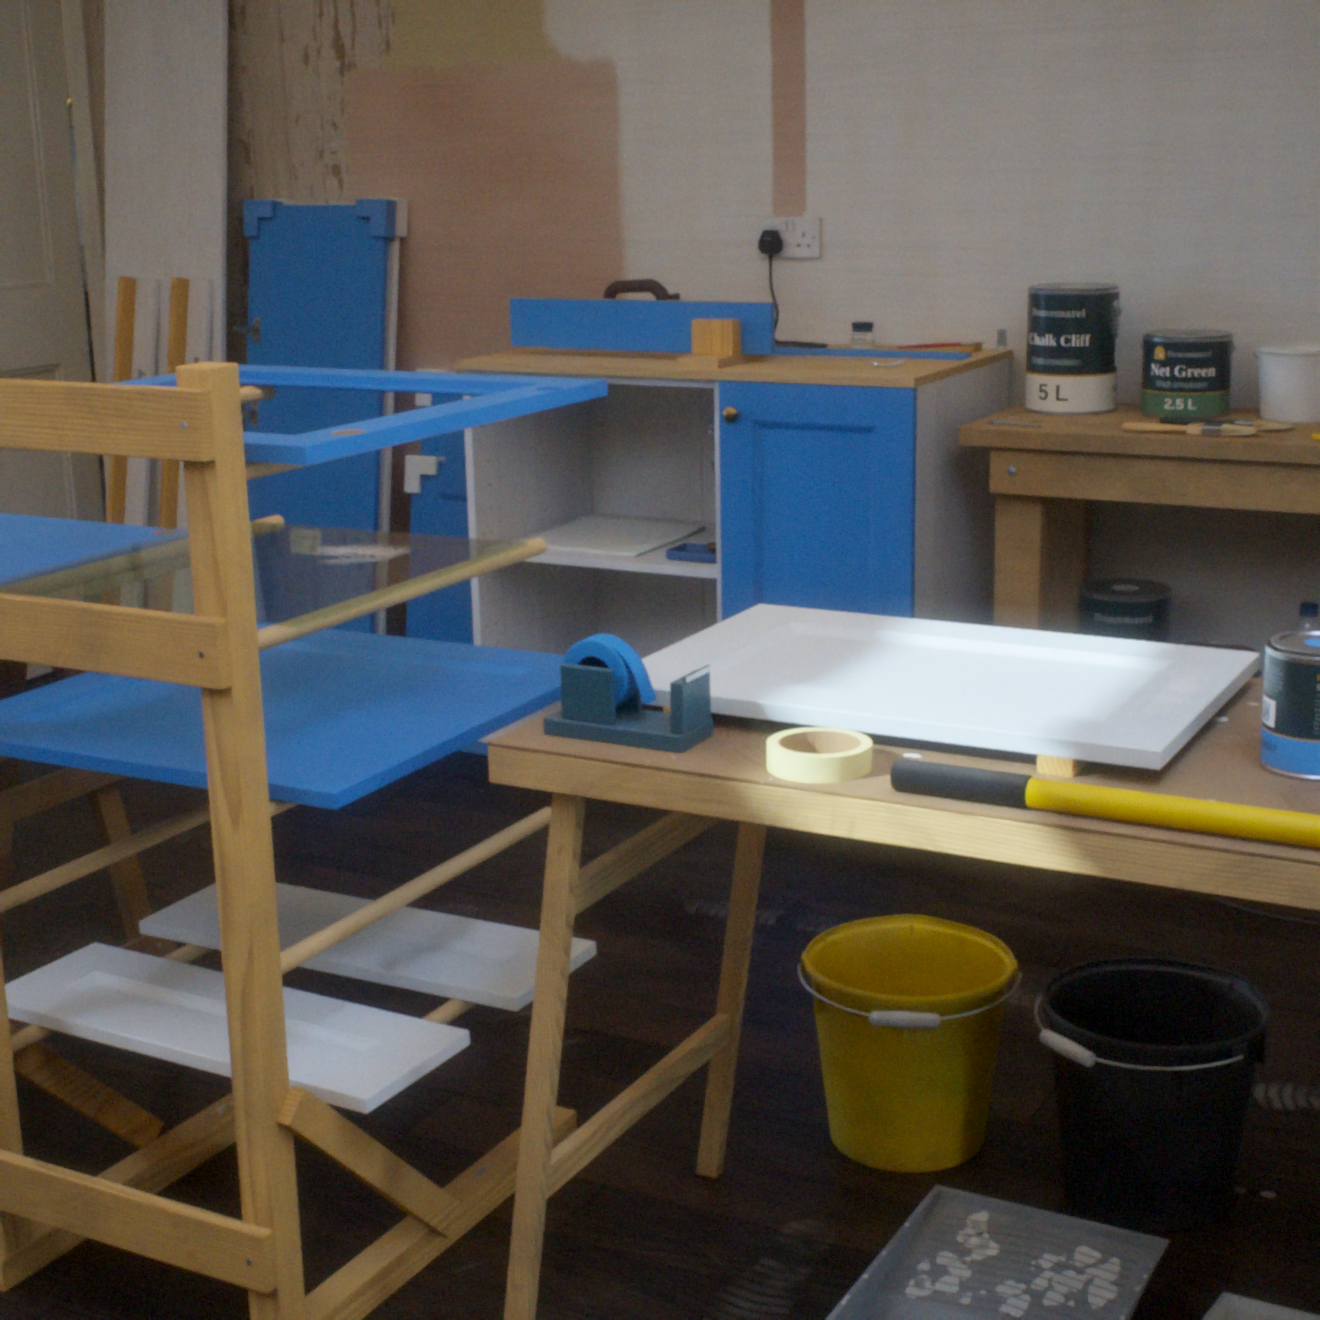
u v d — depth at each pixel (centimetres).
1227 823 170.9
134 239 501.2
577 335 414.2
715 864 381.9
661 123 439.3
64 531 289.8
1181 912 353.4
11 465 514.1
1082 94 394.4
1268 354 368.7
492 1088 293.3
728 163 433.8
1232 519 399.1
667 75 436.1
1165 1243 236.3
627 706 207.7
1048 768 189.8
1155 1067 241.3
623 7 437.4
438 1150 275.5
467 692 249.8
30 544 280.7
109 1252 251.8
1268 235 383.6
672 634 462.9
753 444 385.7
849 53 415.3
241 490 202.5
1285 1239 248.8
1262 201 382.7
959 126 407.6
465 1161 272.4
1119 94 391.0
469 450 419.9
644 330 406.5
